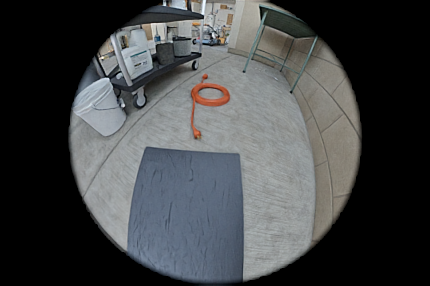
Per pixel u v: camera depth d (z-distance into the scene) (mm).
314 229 227
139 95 433
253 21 980
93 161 282
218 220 262
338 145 293
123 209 226
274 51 1267
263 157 416
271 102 683
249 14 900
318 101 508
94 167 270
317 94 525
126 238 171
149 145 383
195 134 408
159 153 363
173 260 164
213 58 1190
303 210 285
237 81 795
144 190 278
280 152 441
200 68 892
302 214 275
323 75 451
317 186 344
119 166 308
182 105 538
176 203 276
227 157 390
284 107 682
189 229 235
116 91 505
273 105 664
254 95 696
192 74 787
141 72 435
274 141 474
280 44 1118
